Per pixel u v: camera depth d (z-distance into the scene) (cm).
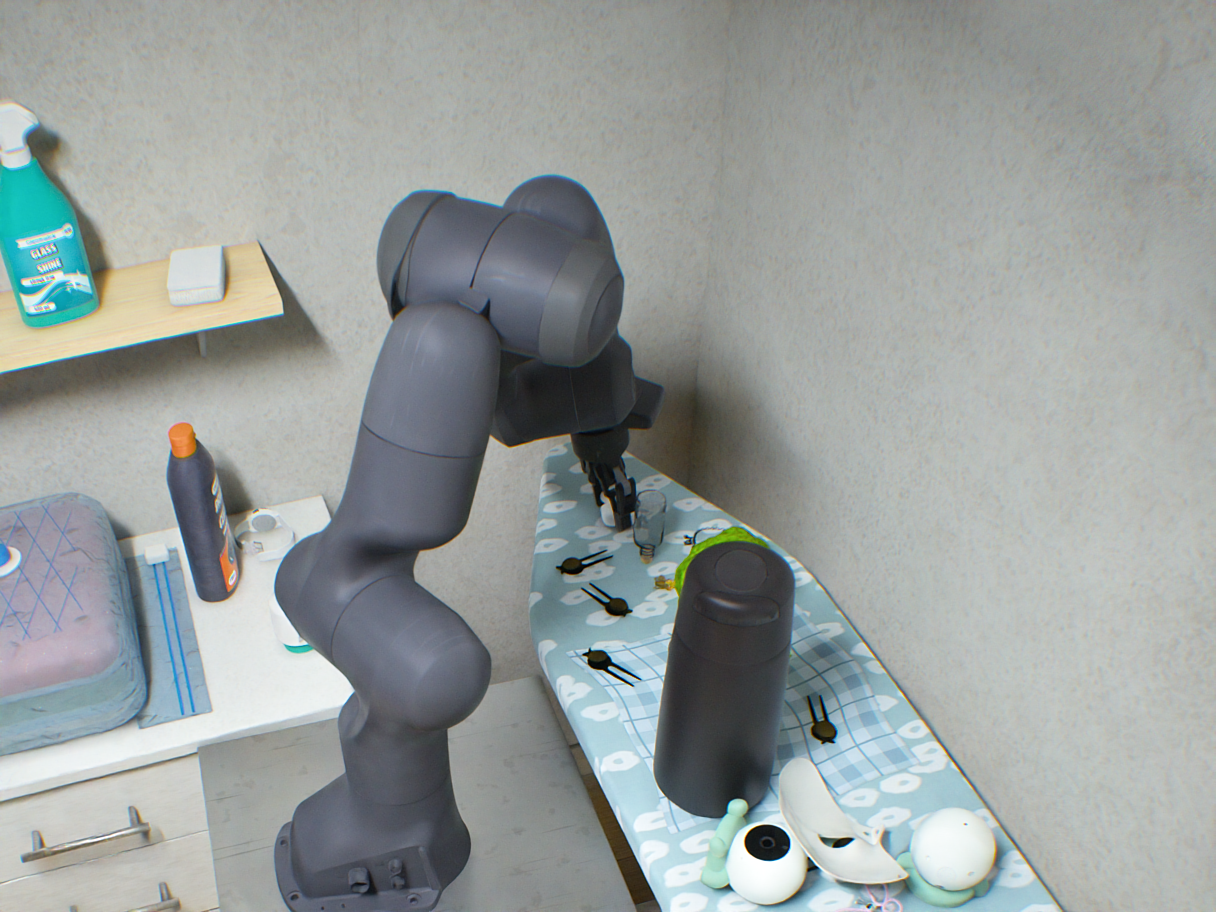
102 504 174.5
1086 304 103.7
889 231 129.5
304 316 162.7
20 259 133.6
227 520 164.6
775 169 149.0
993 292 115.6
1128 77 91.4
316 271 158.5
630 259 170.5
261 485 180.3
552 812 140.9
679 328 181.4
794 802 127.2
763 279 159.9
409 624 105.2
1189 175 88.6
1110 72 93.0
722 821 121.7
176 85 136.3
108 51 131.4
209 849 168.1
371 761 119.4
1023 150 105.7
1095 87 95.1
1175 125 88.4
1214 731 102.1
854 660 146.6
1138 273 96.8
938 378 128.3
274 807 143.2
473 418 97.4
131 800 156.6
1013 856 126.5
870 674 145.0
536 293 96.0
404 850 128.0
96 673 145.4
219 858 138.5
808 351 153.7
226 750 149.4
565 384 135.1
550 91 149.6
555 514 167.6
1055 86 99.4
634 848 131.3
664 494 169.6
